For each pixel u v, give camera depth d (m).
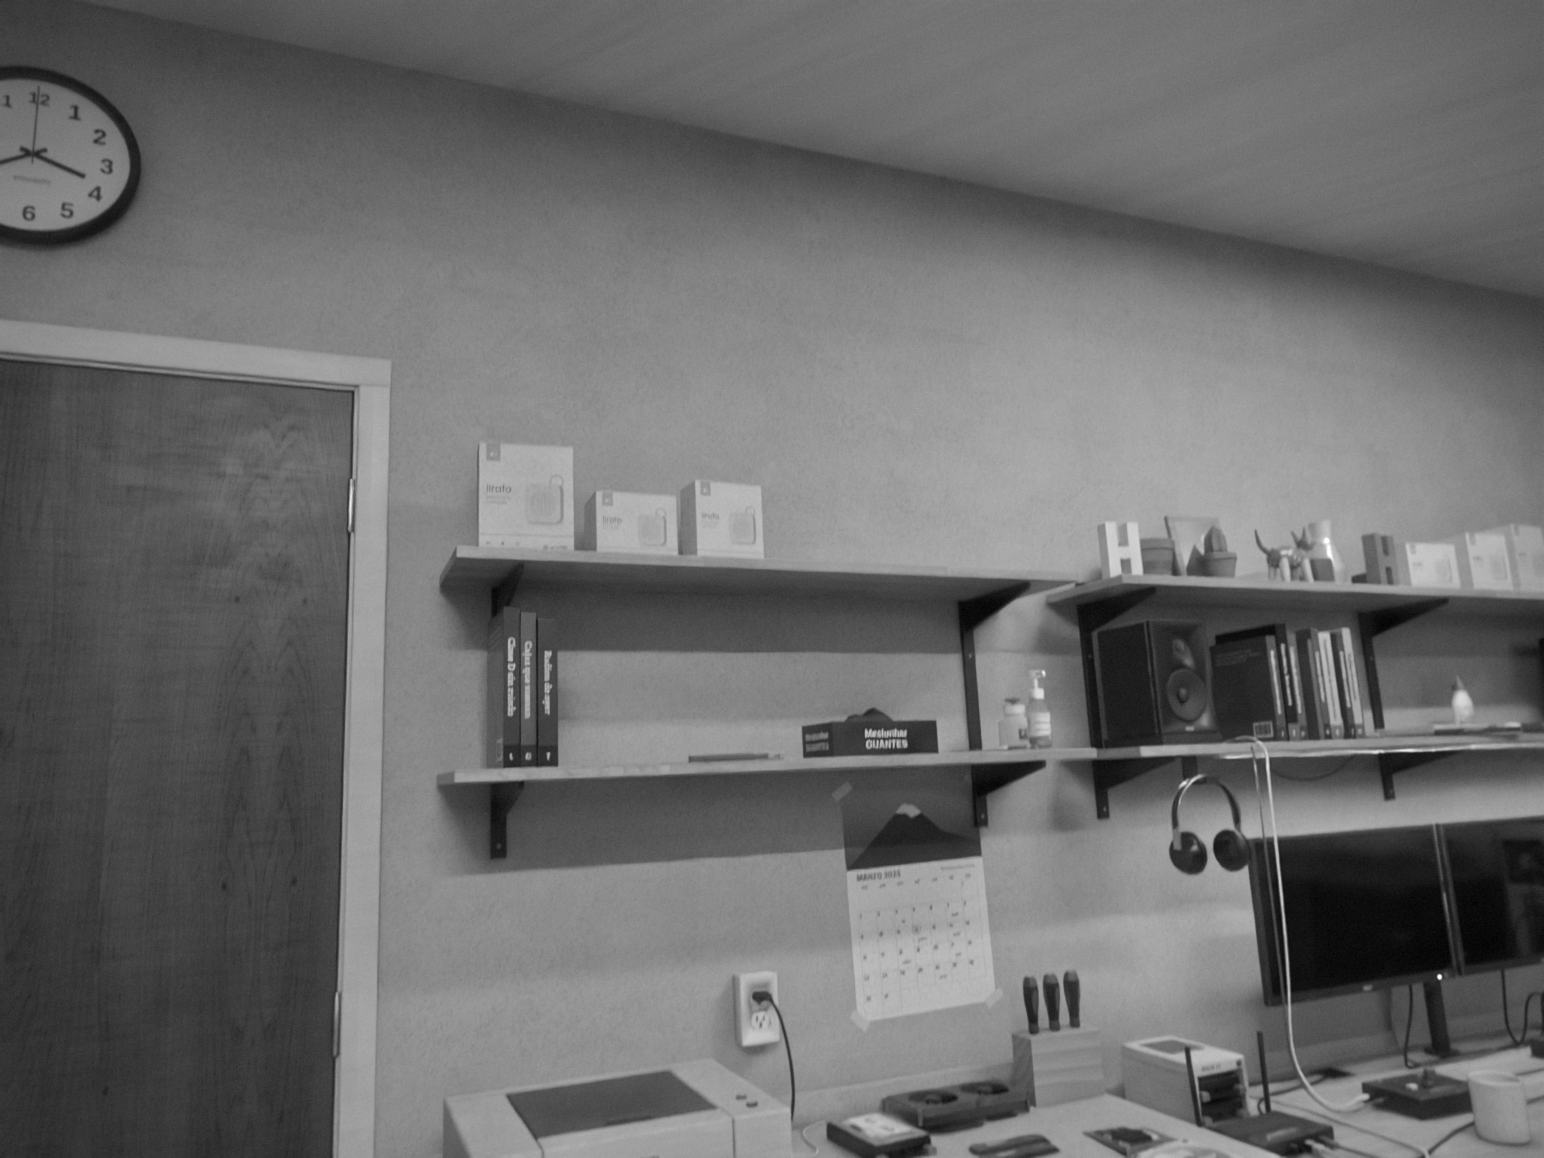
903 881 2.064
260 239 1.830
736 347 2.142
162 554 1.686
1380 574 2.407
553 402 1.975
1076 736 2.281
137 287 1.742
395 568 1.814
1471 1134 1.856
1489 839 2.448
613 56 1.982
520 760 1.610
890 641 2.152
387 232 1.916
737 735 1.991
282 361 1.793
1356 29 1.997
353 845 1.700
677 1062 1.840
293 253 1.846
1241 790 2.425
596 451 1.989
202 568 1.704
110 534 1.664
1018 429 2.374
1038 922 2.161
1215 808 2.387
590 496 1.969
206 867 1.630
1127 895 2.255
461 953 1.742
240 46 1.878
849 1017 1.972
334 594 1.772
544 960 1.789
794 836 1.997
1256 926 2.161
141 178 1.775
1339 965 2.211
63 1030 1.526
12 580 1.603
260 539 1.744
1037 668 2.275
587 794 1.866
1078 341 2.488
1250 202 2.597
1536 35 2.036
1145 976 2.235
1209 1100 1.981
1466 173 2.509
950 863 2.110
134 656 1.645
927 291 2.349
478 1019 1.733
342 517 1.799
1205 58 2.060
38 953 1.532
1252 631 2.292
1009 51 2.016
